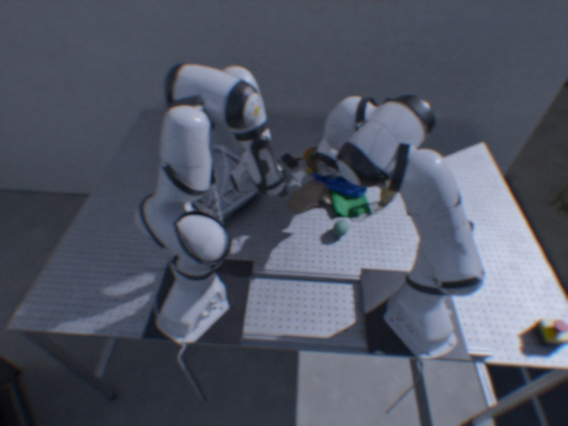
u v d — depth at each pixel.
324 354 1.833
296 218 1.375
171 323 0.999
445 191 0.665
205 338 1.017
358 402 1.684
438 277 0.782
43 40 1.741
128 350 1.818
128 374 1.739
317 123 1.822
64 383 1.703
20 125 2.139
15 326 1.052
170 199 0.760
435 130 1.810
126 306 1.105
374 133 0.674
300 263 1.233
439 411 1.668
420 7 1.529
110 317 1.079
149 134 1.716
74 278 1.167
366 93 1.843
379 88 1.818
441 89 1.800
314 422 1.622
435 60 1.694
